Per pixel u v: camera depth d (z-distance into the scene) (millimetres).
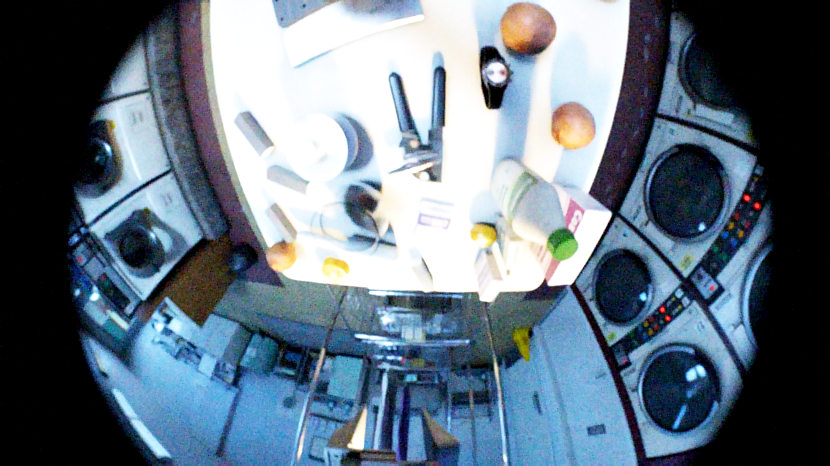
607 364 1045
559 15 131
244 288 2144
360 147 293
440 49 195
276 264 377
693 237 492
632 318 906
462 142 284
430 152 286
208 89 670
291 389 2831
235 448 1590
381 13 153
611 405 902
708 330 330
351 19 155
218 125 859
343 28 163
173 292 865
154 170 620
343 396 2581
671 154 579
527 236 214
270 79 205
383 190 343
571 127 196
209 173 1089
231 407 2213
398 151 298
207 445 1342
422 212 361
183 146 780
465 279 486
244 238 1547
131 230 483
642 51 425
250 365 2523
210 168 1063
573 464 916
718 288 319
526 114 245
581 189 314
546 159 288
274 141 276
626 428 618
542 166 297
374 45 191
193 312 1048
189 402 1838
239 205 1307
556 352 1893
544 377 1903
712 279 364
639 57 462
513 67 202
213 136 902
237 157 286
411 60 207
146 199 599
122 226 410
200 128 836
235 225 1446
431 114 250
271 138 271
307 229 402
